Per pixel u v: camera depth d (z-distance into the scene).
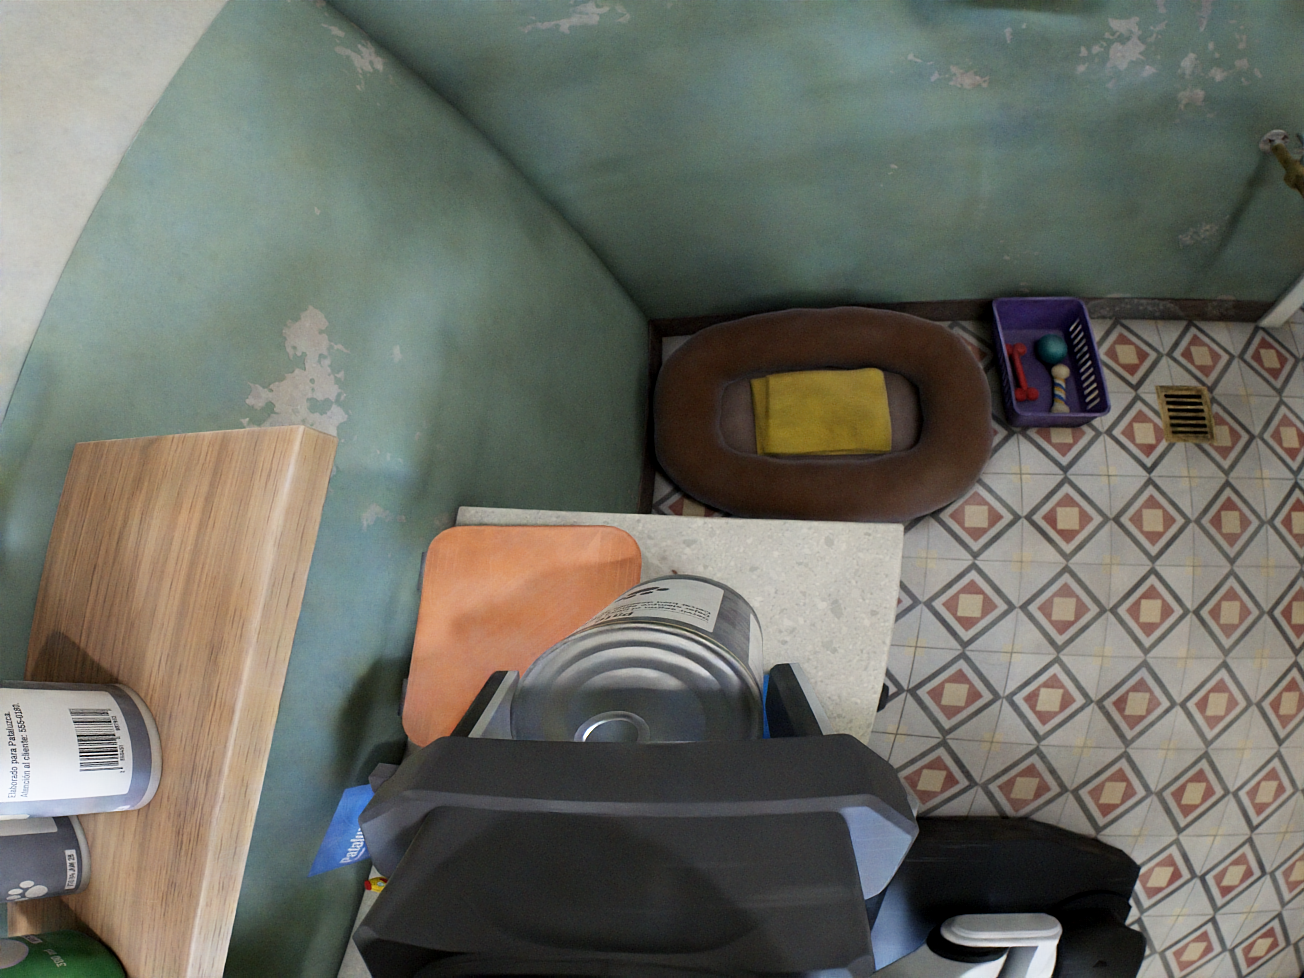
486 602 0.429
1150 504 0.525
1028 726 0.602
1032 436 0.730
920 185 0.577
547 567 0.406
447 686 0.428
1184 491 0.469
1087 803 0.450
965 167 0.498
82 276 0.389
